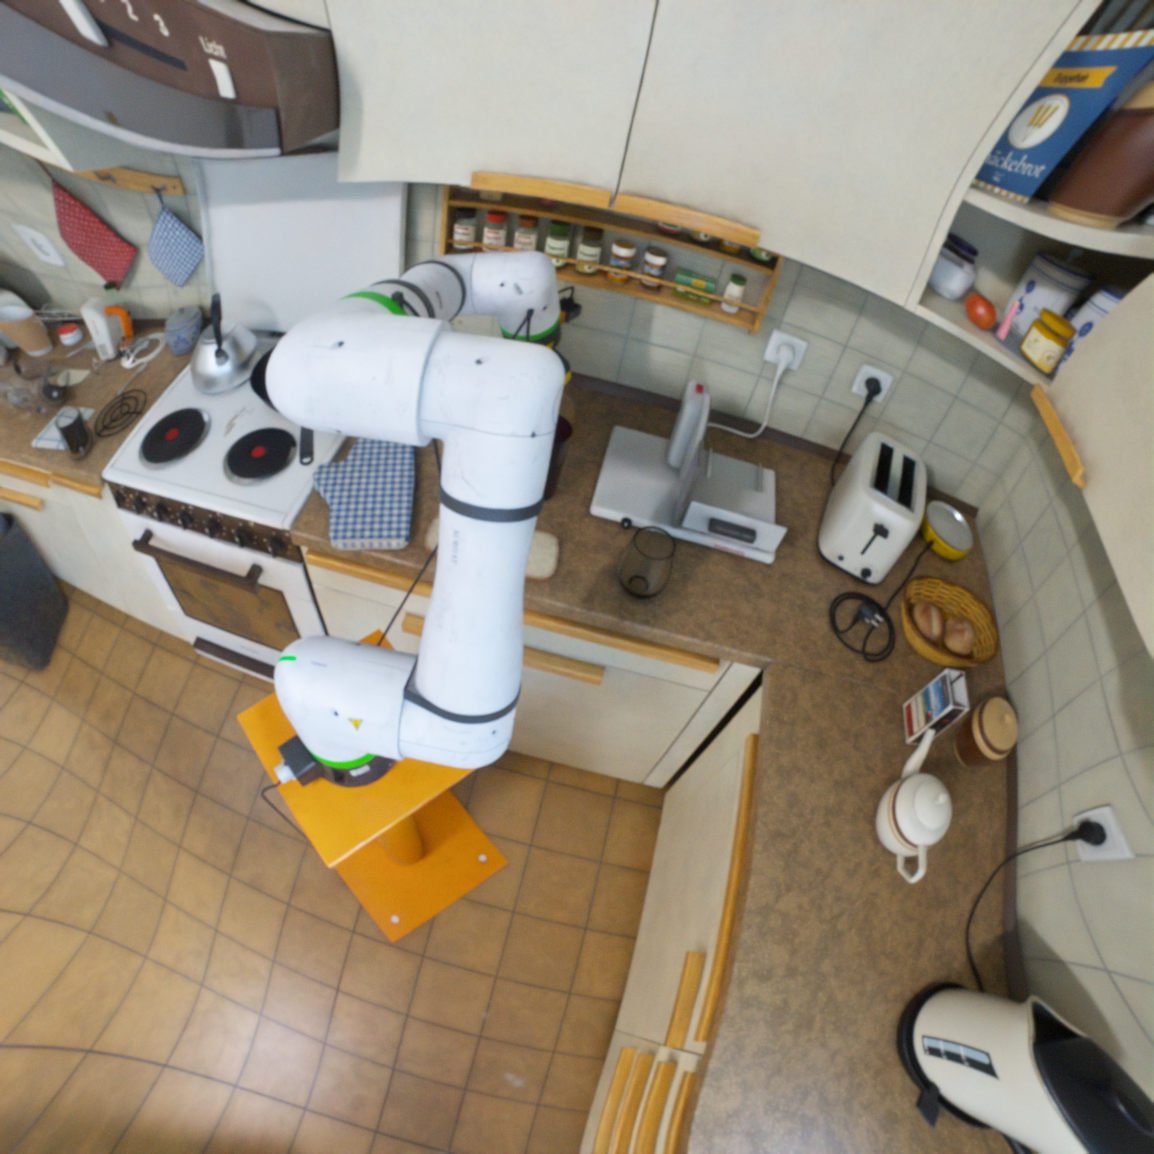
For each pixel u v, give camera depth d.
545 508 1.189
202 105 0.558
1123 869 0.648
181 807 1.520
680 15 0.504
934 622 1.108
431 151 0.724
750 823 0.928
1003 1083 0.541
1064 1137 0.504
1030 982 0.723
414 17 0.548
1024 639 1.086
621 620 1.074
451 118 0.671
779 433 1.404
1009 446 1.214
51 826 1.344
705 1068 0.665
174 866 1.404
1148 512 0.483
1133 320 0.544
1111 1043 0.632
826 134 0.580
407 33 0.562
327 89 0.608
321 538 1.080
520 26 0.541
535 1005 1.402
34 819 1.344
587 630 1.107
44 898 1.241
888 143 0.559
